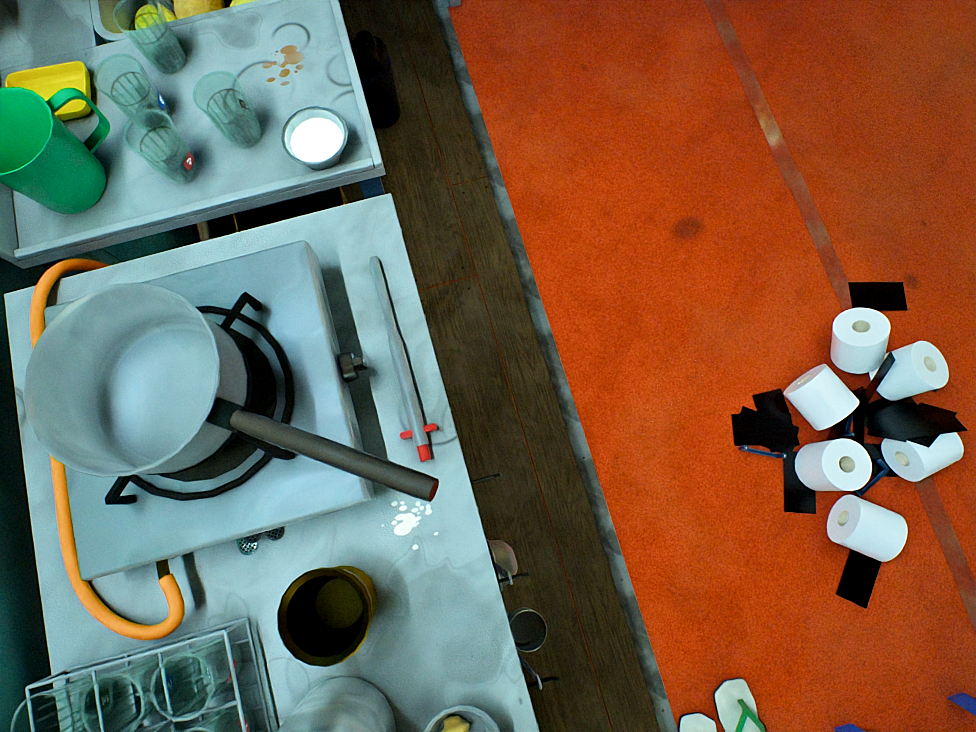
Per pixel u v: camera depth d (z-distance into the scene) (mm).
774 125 1622
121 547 577
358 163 757
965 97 1652
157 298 517
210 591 639
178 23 813
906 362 1352
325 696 556
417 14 1685
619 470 1421
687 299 1514
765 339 1494
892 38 1690
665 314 1505
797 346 1491
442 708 617
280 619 553
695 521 1398
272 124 781
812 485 1386
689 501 1408
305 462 596
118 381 564
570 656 1331
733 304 1512
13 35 807
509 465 1420
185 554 646
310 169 767
